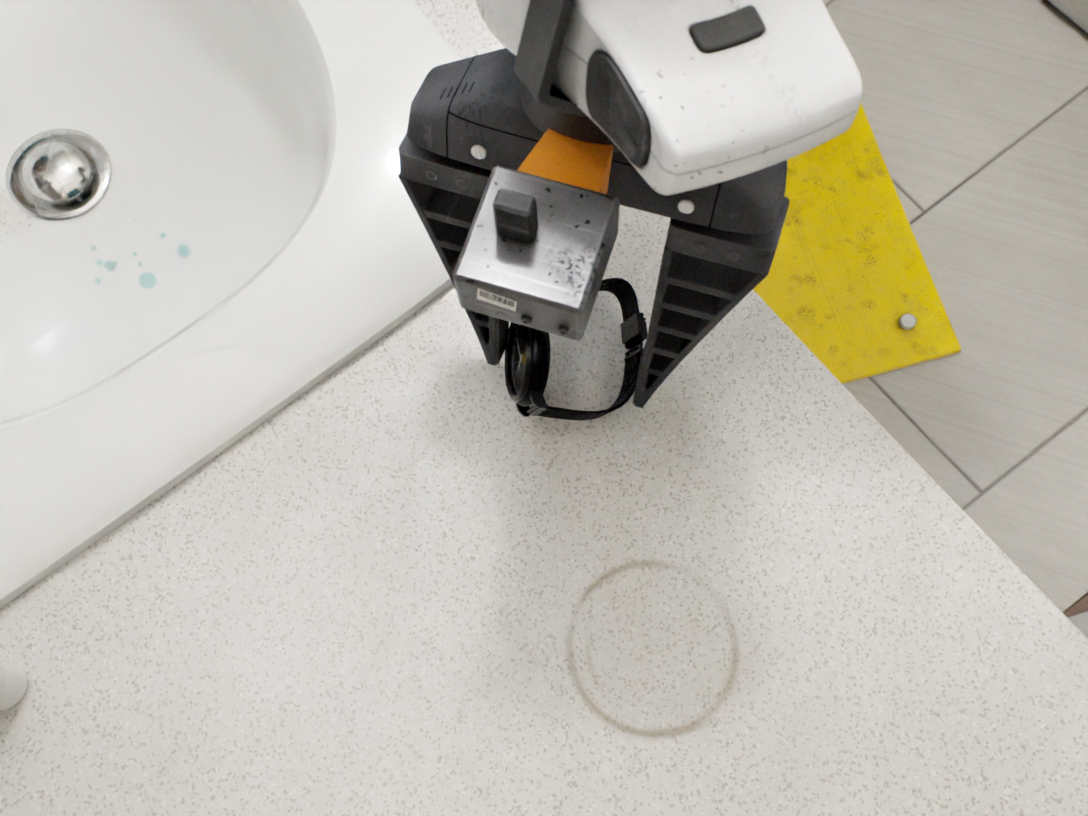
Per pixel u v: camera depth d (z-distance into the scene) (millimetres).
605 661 518
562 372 559
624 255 577
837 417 549
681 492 540
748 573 528
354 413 555
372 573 532
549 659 519
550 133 395
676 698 513
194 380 550
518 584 529
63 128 764
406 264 565
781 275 1489
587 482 543
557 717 511
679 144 316
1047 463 1421
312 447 551
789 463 543
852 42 1601
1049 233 1510
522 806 501
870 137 1543
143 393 548
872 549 530
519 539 535
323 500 543
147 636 527
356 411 556
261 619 527
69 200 736
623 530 535
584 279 361
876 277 1485
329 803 504
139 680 521
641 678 516
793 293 1481
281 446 551
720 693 513
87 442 542
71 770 511
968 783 501
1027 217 1517
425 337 566
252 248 716
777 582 527
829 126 335
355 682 518
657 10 328
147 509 544
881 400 1449
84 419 545
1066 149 1544
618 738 508
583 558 532
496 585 529
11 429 544
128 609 530
